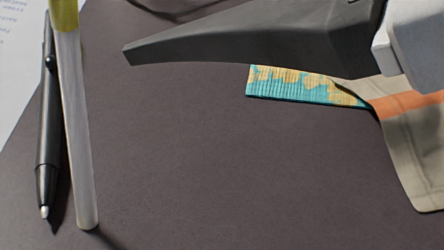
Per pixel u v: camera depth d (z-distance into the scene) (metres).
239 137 0.479
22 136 0.478
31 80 0.505
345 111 0.493
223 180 0.460
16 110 0.490
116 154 0.470
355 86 0.494
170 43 0.318
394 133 0.462
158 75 0.509
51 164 0.452
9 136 0.478
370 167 0.467
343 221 0.444
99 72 0.510
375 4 0.268
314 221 0.443
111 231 0.438
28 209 0.446
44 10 0.545
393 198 0.454
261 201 0.451
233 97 0.499
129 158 0.469
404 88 0.483
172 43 0.318
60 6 0.357
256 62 0.301
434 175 0.459
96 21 0.539
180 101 0.496
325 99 0.497
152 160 0.468
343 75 0.276
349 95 0.499
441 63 0.253
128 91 0.501
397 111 0.463
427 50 0.252
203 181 0.459
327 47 0.272
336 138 0.480
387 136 0.462
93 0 0.552
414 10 0.249
